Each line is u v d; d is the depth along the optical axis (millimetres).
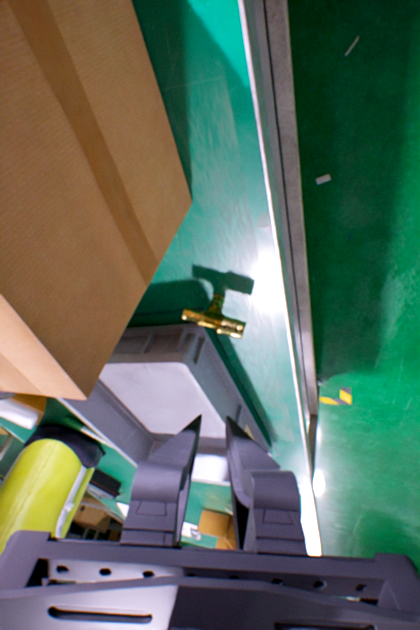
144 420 691
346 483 2622
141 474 150
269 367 479
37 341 163
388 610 113
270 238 333
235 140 276
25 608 111
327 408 1961
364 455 2245
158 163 264
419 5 755
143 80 241
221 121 269
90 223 194
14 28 149
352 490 2687
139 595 109
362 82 875
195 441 196
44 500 750
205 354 458
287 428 589
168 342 445
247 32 227
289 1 801
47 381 190
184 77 254
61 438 822
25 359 178
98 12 198
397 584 125
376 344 1513
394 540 3275
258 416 584
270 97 771
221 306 396
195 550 134
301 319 1236
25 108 153
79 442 835
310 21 817
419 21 773
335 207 1122
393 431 1965
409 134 930
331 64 864
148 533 135
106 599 109
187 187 312
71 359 182
